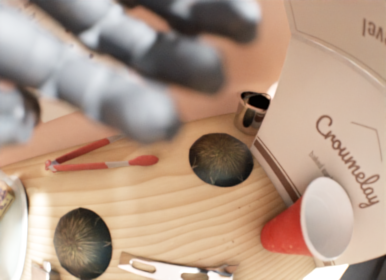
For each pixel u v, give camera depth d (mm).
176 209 182
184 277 116
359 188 56
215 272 111
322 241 70
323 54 75
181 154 250
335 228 65
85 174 218
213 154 224
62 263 96
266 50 231
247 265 119
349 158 71
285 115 152
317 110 104
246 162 219
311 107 111
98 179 213
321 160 107
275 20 180
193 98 281
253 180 208
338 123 81
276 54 241
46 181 198
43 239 118
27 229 118
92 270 103
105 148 261
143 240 150
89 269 102
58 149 262
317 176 113
